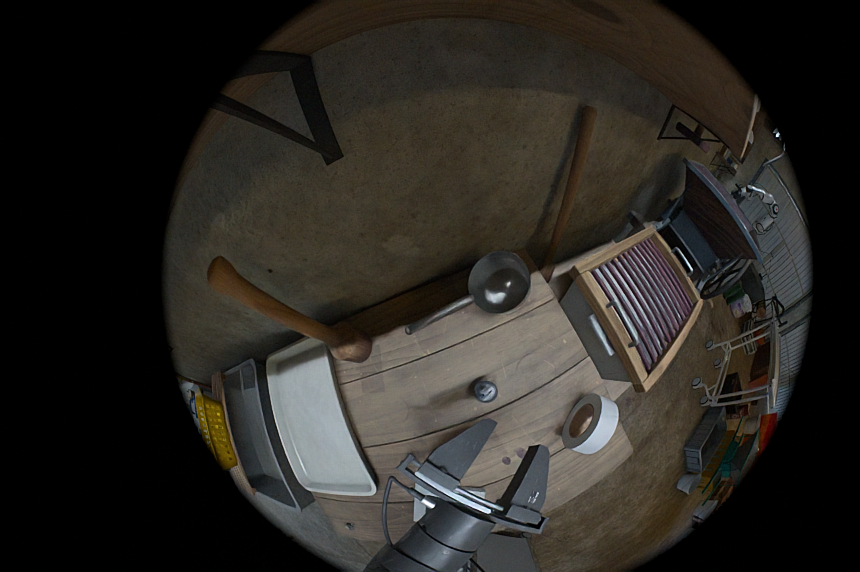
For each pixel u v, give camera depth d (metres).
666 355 0.325
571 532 0.403
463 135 0.209
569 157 0.310
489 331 0.407
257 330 0.245
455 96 0.156
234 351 0.209
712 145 0.423
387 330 0.398
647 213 0.827
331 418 0.274
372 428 0.286
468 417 0.319
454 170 0.253
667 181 0.588
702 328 1.138
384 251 0.320
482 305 0.404
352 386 0.326
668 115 0.231
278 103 0.051
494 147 0.243
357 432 0.274
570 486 0.225
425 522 0.058
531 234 0.500
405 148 0.191
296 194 0.148
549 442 0.289
